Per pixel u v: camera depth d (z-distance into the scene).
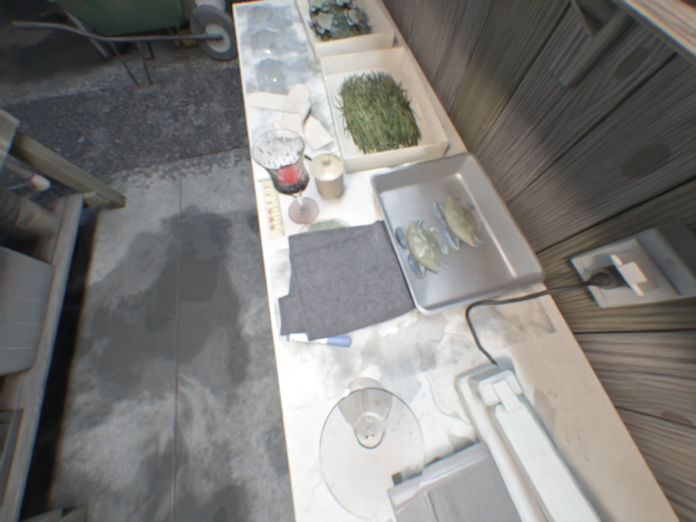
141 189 1.635
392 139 0.651
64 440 1.104
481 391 0.349
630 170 0.336
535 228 0.513
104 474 1.056
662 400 0.364
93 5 1.514
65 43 2.276
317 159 0.504
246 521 0.996
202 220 1.540
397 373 0.439
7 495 0.871
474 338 0.456
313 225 0.555
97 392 1.176
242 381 1.191
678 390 0.342
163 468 1.063
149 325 1.294
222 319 1.305
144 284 1.382
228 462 1.071
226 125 1.861
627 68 0.314
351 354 0.451
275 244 0.538
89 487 1.040
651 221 0.327
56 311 1.122
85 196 1.388
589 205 0.398
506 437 0.325
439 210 0.554
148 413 1.142
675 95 0.280
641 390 0.389
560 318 0.475
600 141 0.362
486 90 0.554
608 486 0.378
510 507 0.333
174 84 2.047
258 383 1.189
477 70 0.566
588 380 0.434
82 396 1.170
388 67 0.768
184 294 1.358
